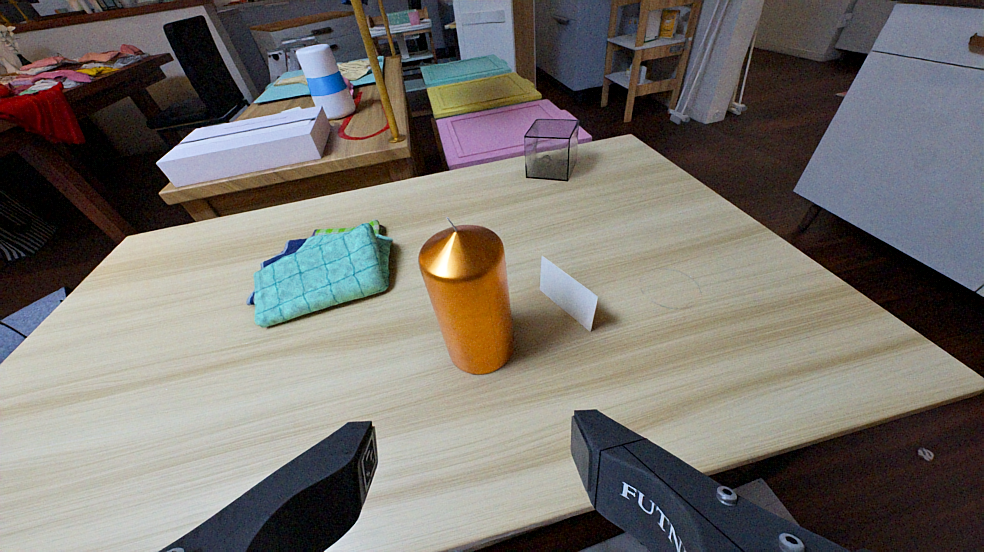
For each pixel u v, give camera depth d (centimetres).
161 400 35.5
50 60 202.2
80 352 41.8
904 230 108.7
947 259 100.6
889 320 33.1
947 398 27.6
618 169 60.1
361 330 39.5
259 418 32.8
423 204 58.6
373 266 42.7
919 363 29.8
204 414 33.8
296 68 224.3
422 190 62.3
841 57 295.5
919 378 28.8
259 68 347.2
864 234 141.8
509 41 219.4
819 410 27.9
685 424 28.2
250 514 8.2
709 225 46.3
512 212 53.9
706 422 28.1
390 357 36.3
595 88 317.8
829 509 78.7
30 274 189.9
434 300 27.7
